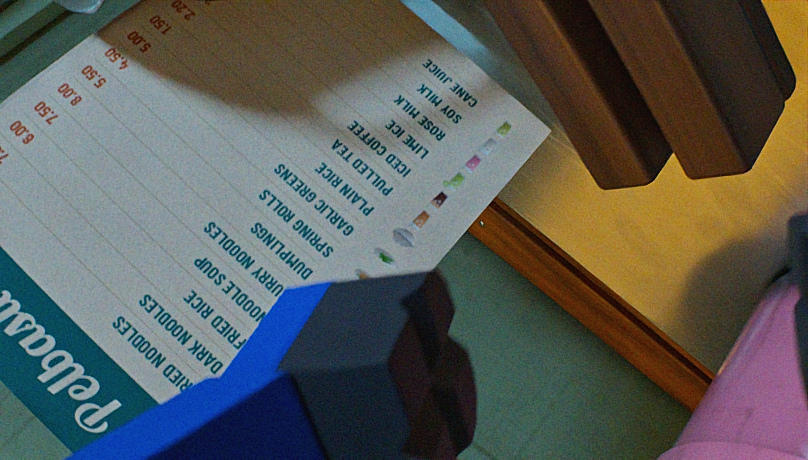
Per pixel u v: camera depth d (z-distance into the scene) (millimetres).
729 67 219
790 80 241
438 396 70
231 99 284
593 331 1005
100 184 257
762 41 233
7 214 243
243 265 262
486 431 926
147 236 255
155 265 253
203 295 254
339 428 62
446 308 73
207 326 250
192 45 287
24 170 250
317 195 279
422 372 64
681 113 222
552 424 949
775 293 296
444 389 70
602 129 247
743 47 224
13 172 249
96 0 234
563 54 236
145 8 287
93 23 1126
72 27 1115
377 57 309
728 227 311
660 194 324
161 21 287
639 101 250
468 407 74
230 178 272
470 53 339
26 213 245
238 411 57
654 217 336
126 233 253
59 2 254
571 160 345
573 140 259
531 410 951
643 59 218
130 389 235
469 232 1038
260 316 257
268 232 269
